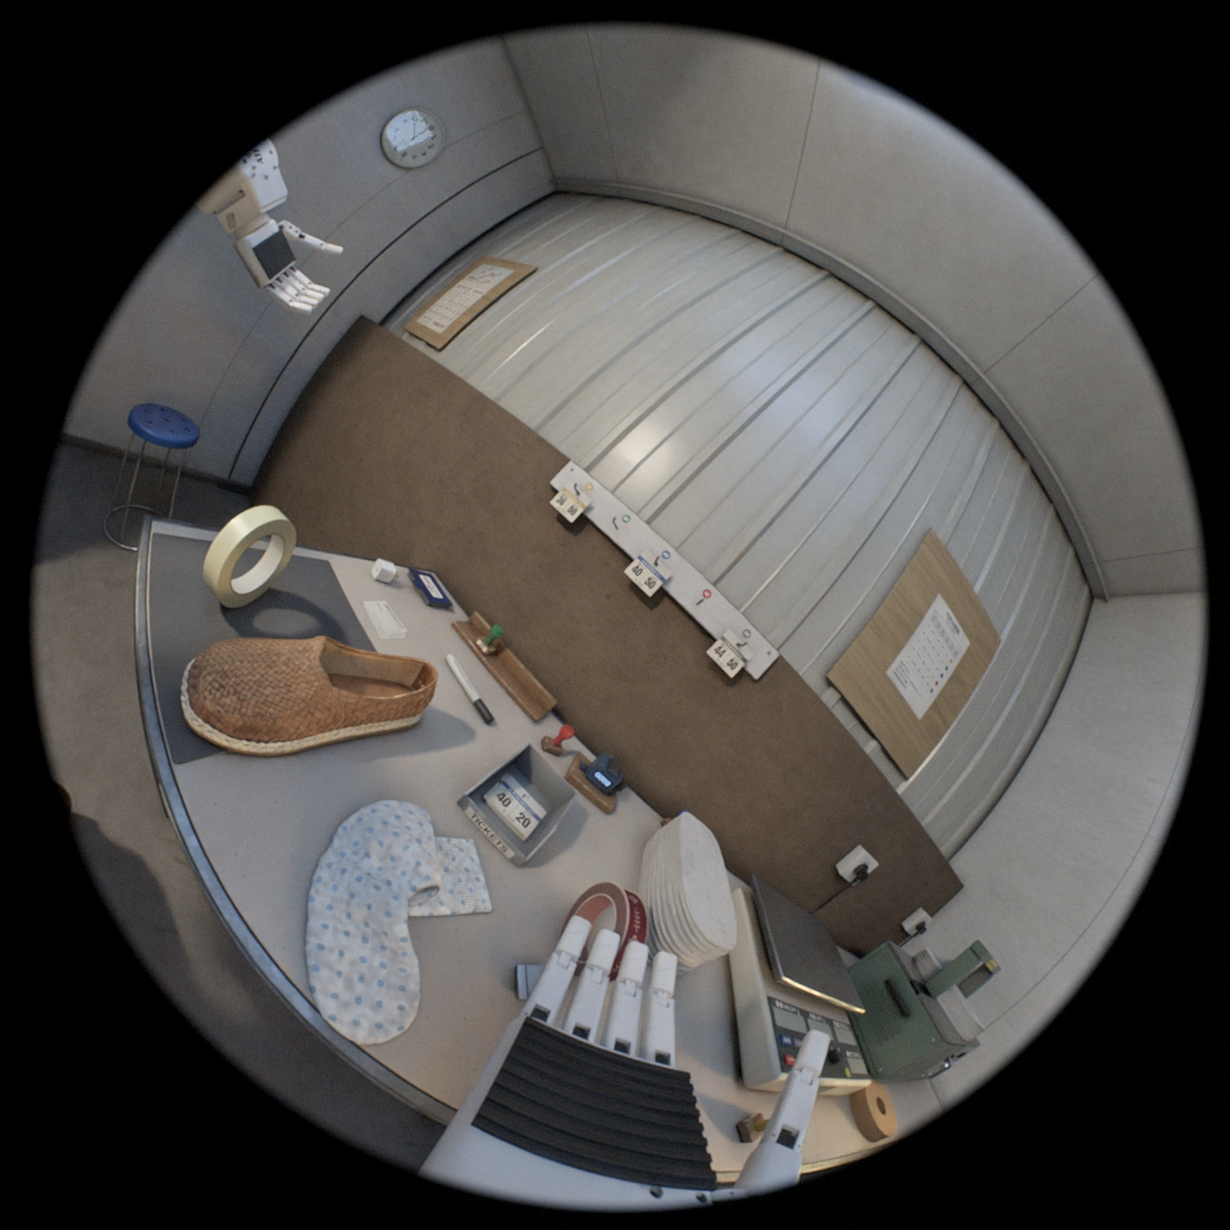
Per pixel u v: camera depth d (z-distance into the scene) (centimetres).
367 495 75.1
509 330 82.2
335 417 81.3
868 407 64.3
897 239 33.4
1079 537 41.0
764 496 71.0
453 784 30.2
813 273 65.5
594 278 79.1
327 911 10.2
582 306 79.5
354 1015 5.6
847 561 66.1
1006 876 32.4
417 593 55.0
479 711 43.8
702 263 72.6
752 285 69.9
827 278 64.5
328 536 78.4
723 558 71.3
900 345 61.1
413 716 30.4
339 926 10.0
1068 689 44.0
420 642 45.2
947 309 40.6
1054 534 49.2
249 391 65.2
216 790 9.2
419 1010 8.8
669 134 35.1
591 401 78.3
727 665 56.0
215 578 14.1
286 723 15.8
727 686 58.9
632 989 9.8
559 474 63.0
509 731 46.7
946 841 57.6
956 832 56.7
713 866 38.2
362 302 79.9
